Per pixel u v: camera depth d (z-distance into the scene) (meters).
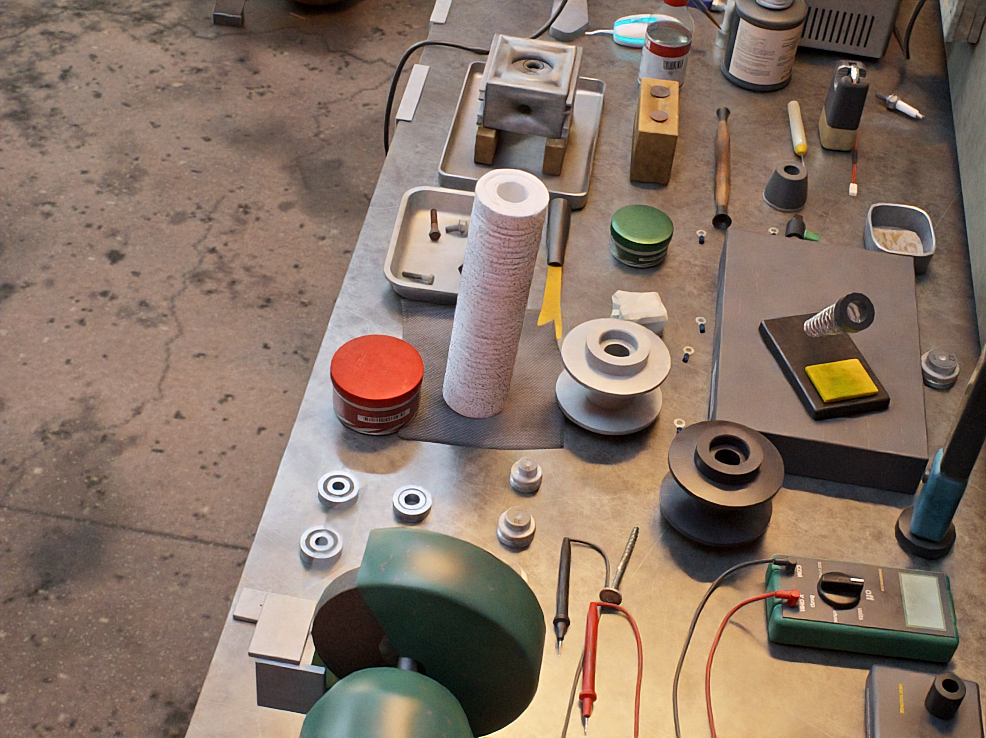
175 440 2.643
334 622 1.104
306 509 1.377
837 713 1.265
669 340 1.579
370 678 1.031
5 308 2.847
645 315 1.551
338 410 1.451
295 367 2.796
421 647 1.080
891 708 1.237
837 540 1.401
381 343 1.464
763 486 1.346
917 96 1.951
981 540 1.415
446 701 1.033
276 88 3.432
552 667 1.275
